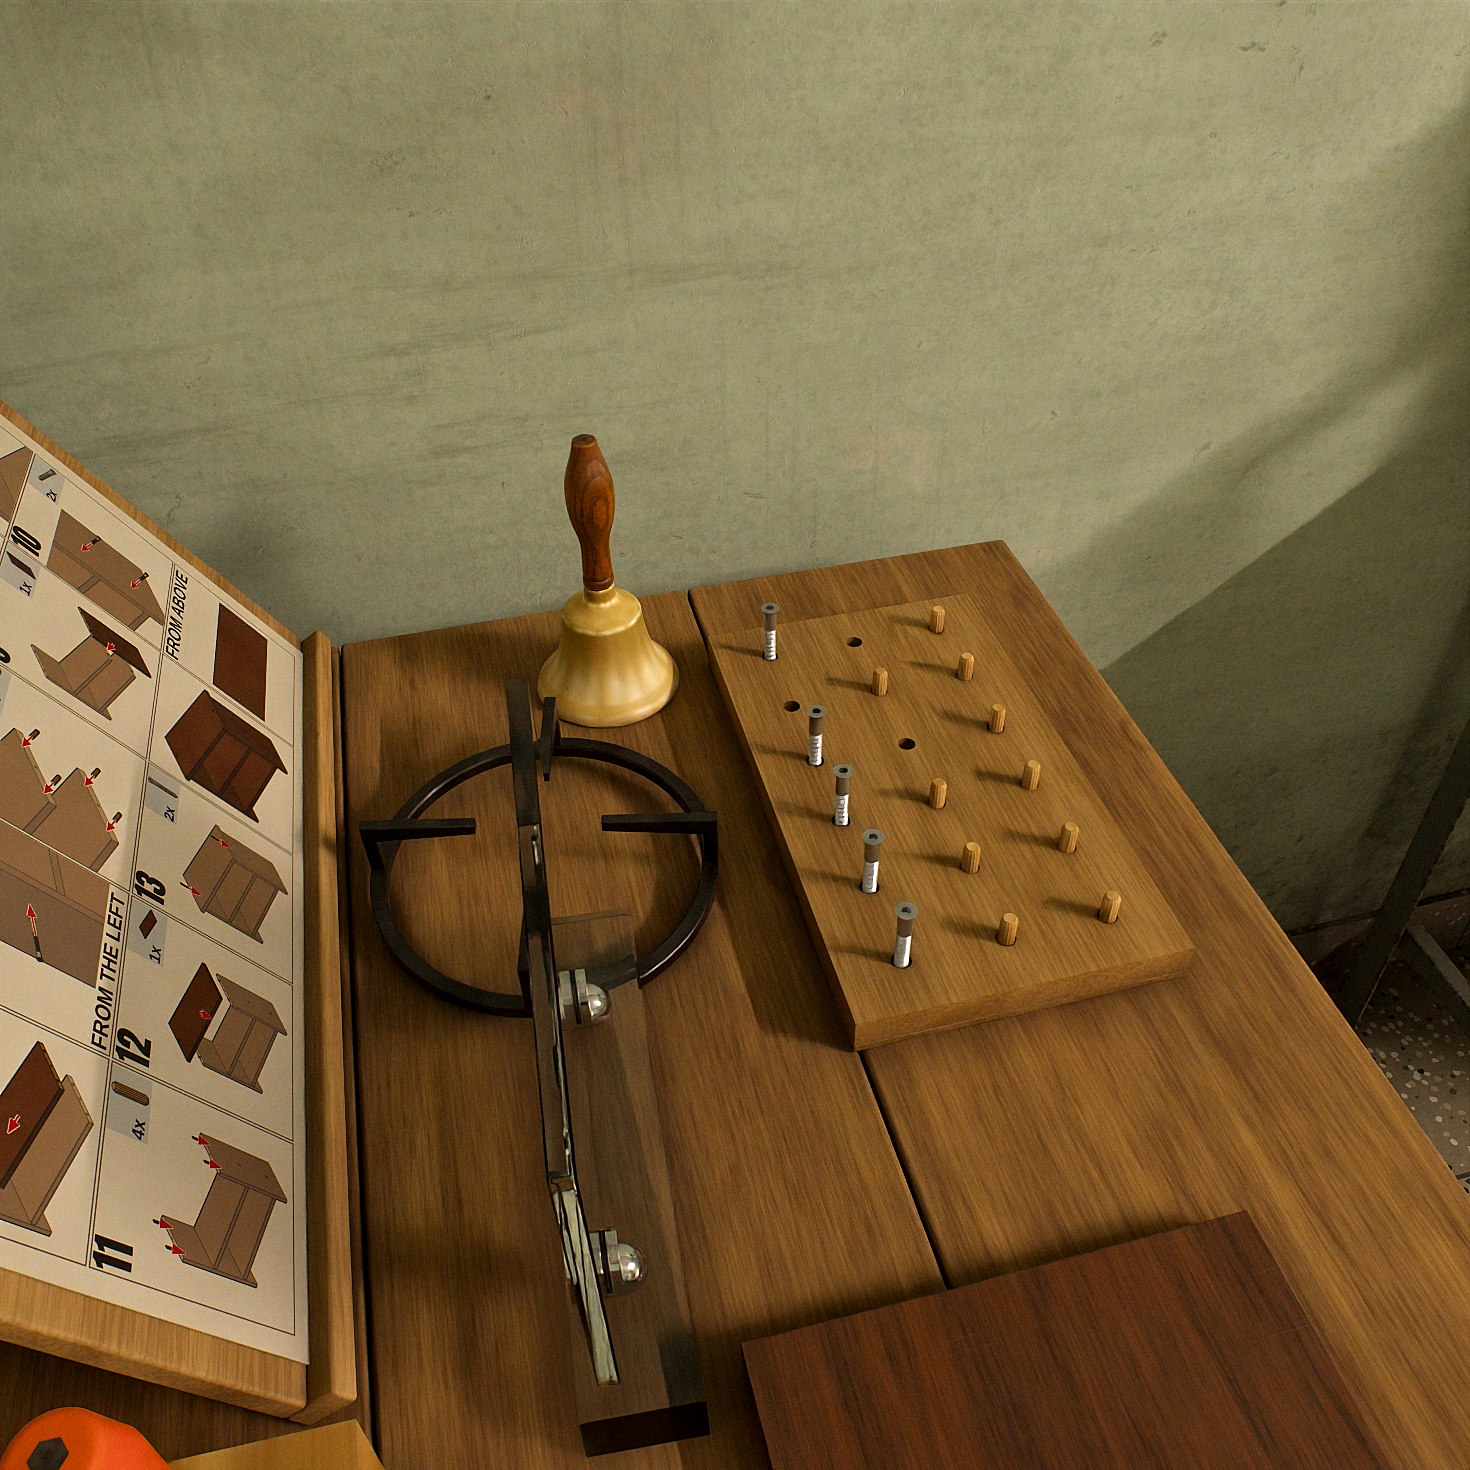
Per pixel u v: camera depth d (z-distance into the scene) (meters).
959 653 0.746
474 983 0.605
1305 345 0.926
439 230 0.734
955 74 0.745
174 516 0.806
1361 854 1.370
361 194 0.711
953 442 0.910
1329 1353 0.470
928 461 0.915
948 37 0.730
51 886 0.483
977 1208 0.517
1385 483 1.033
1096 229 0.829
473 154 0.711
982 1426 0.440
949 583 0.833
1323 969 1.489
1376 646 1.159
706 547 0.918
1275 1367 0.452
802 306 0.817
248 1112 0.505
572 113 0.710
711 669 0.770
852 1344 0.462
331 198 0.708
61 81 0.639
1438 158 0.853
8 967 0.444
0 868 0.466
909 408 0.884
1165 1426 0.438
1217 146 0.811
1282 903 1.393
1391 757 1.272
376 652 0.792
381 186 0.710
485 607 0.906
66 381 0.736
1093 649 1.075
